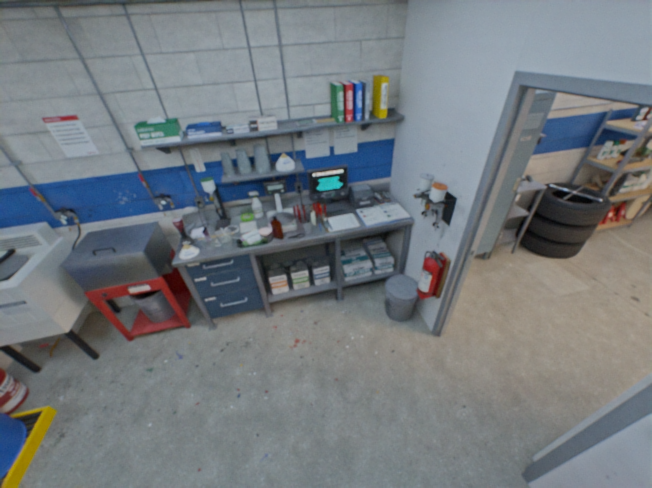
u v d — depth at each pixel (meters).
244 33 1.850
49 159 2.014
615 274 2.997
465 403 2.040
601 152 3.128
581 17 0.971
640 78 0.851
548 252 3.198
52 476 1.810
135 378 2.320
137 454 1.885
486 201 1.625
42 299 2.035
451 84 1.681
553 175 3.341
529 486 1.656
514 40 1.231
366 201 2.573
